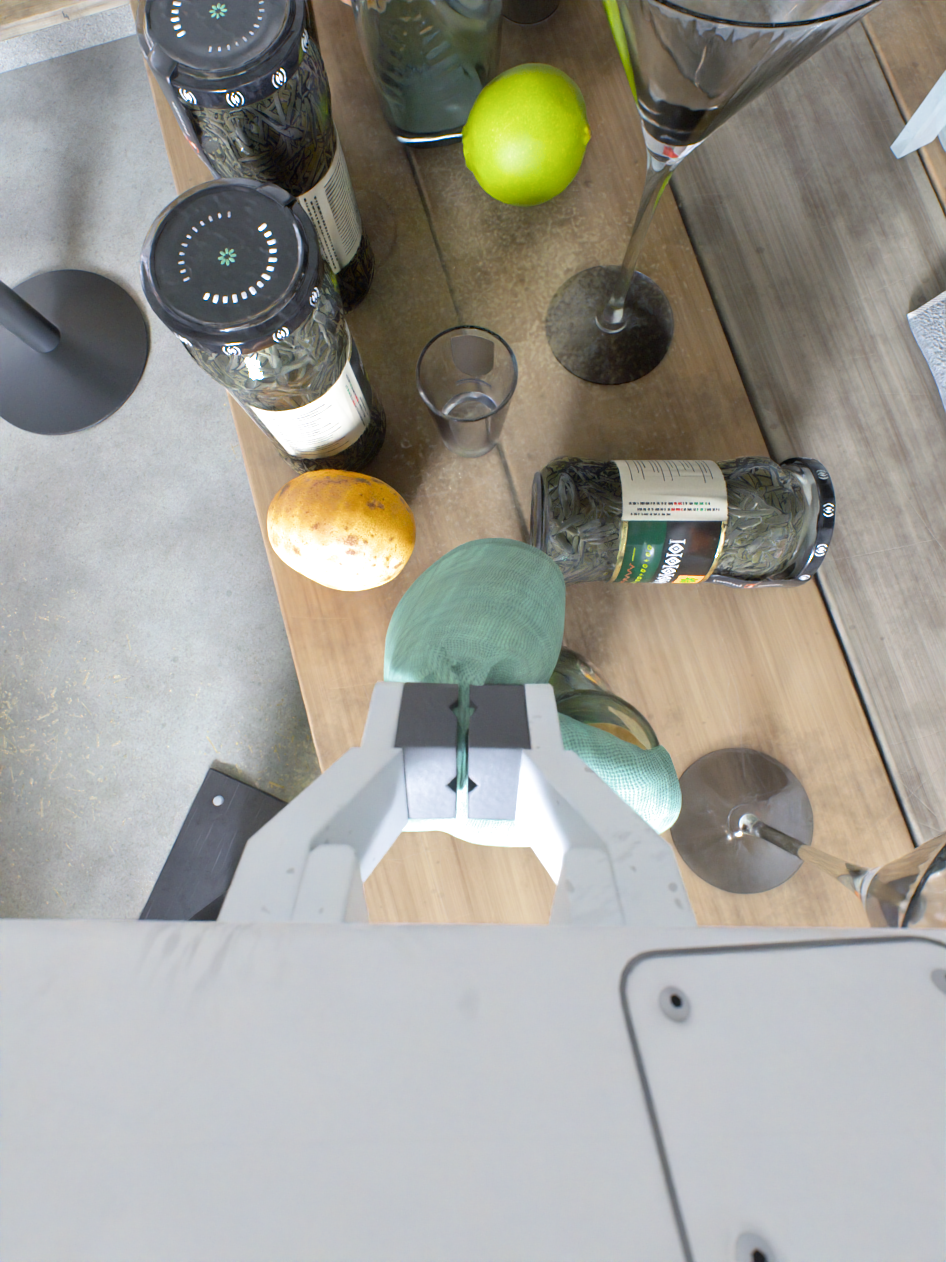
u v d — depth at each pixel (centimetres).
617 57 35.5
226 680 117.6
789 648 31.0
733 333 33.1
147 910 111.5
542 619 13.4
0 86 135.8
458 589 14.2
